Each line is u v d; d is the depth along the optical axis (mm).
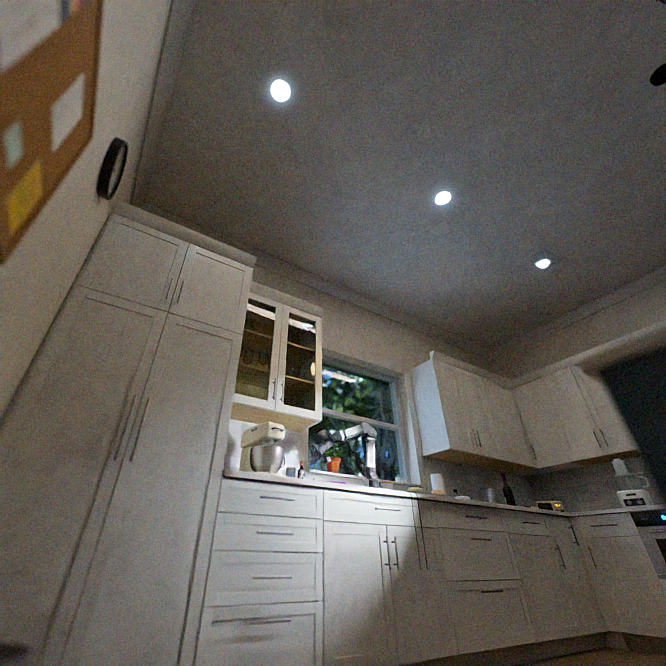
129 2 1204
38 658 1171
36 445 1426
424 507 2325
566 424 3633
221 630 1461
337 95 2246
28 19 661
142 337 1867
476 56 2066
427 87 2204
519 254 3403
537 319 4314
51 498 1375
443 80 2171
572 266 3535
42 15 701
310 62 2097
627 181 2739
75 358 1650
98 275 1900
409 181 2755
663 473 621
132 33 1355
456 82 2180
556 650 2463
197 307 2134
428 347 4292
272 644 1532
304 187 2806
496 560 2449
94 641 1257
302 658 1566
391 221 3083
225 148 2542
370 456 2393
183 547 1526
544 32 1969
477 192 2833
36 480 1376
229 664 1424
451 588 2141
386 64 2103
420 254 3414
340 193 2850
